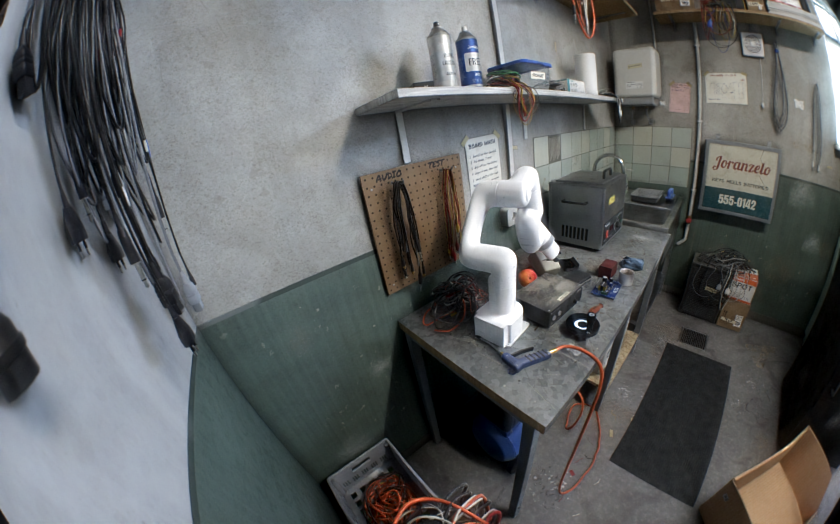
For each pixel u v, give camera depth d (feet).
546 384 2.058
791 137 2.702
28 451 0.181
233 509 0.960
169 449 0.802
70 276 0.620
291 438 2.742
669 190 5.065
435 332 2.925
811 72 1.586
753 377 3.347
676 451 3.002
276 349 2.425
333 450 3.158
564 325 2.628
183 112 1.538
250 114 1.825
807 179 2.643
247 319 2.201
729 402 3.231
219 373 1.962
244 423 1.907
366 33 2.141
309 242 2.385
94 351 0.632
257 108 1.842
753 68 2.840
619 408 4.064
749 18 2.149
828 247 2.449
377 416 3.468
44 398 0.320
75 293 0.626
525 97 2.846
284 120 1.988
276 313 2.350
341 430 3.153
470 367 2.394
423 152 2.859
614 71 4.928
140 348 0.973
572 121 4.620
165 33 1.263
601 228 3.628
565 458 3.589
